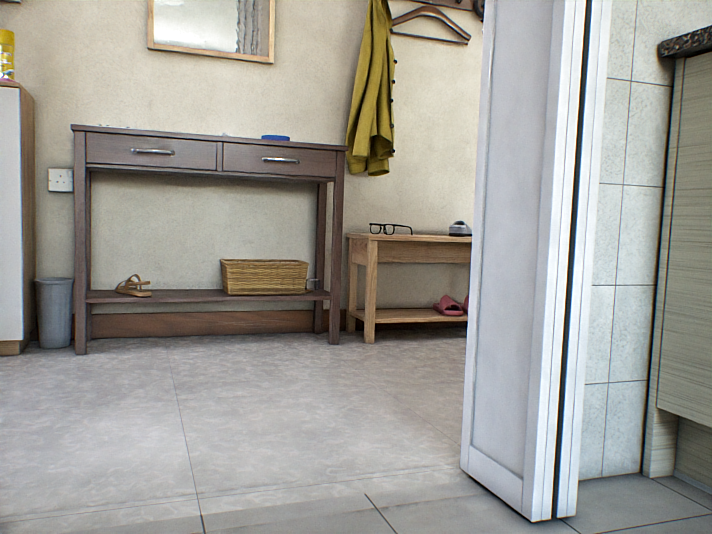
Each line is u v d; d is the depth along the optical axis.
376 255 2.463
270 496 1.104
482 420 1.178
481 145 1.170
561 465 1.036
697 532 1.031
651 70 1.184
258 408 1.603
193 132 2.455
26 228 2.100
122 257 2.410
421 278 2.864
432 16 2.720
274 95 2.551
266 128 2.552
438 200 2.855
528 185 1.047
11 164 1.988
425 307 2.886
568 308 1.018
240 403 1.641
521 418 1.064
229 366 2.034
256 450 1.317
